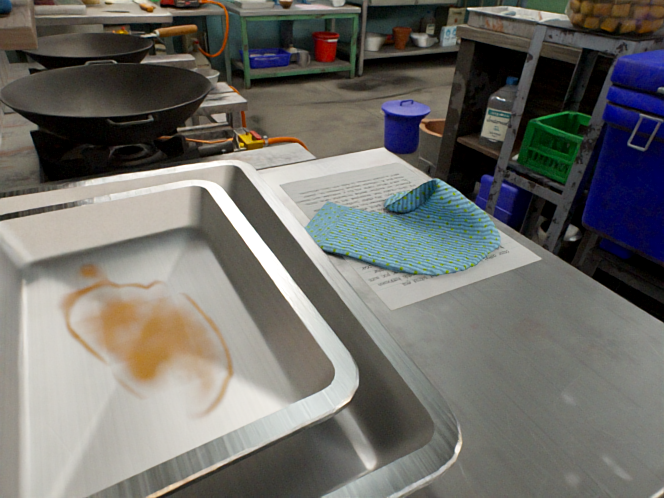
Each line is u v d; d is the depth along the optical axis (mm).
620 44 1178
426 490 237
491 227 430
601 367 312
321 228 436
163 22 1915
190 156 1084
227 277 363
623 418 279
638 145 1106
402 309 352
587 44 1249
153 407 262
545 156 1504
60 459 235
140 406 263
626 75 1063
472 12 1941
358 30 4977
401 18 5155
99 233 388
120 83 1233
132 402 265
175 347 300
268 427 215
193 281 358
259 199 407
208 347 301
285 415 220
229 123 1577
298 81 4296
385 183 534
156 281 356
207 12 3558
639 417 280
